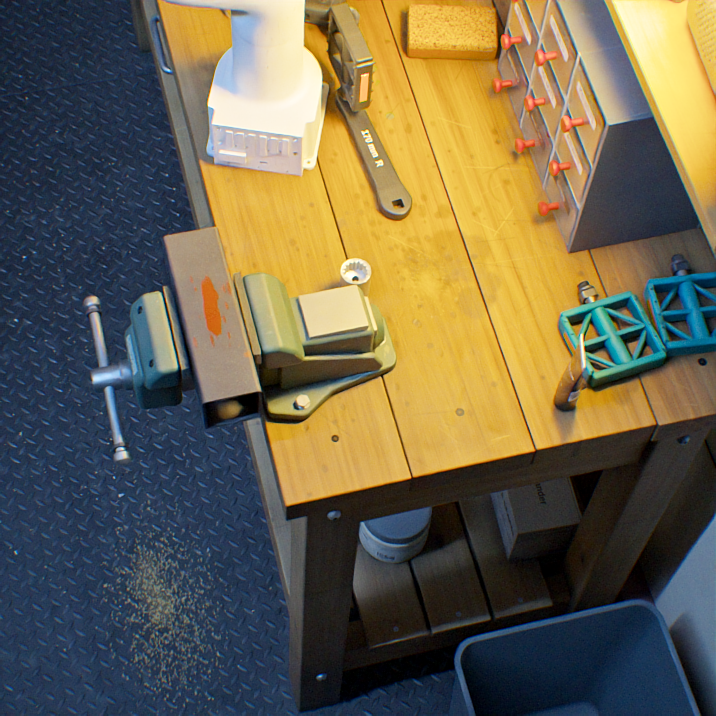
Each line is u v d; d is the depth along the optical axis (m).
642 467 1.803
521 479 1.764
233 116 1.697
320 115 1.792
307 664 2.138
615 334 1.642
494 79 1.792
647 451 1.773
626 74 1.541
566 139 1.636
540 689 2.268
